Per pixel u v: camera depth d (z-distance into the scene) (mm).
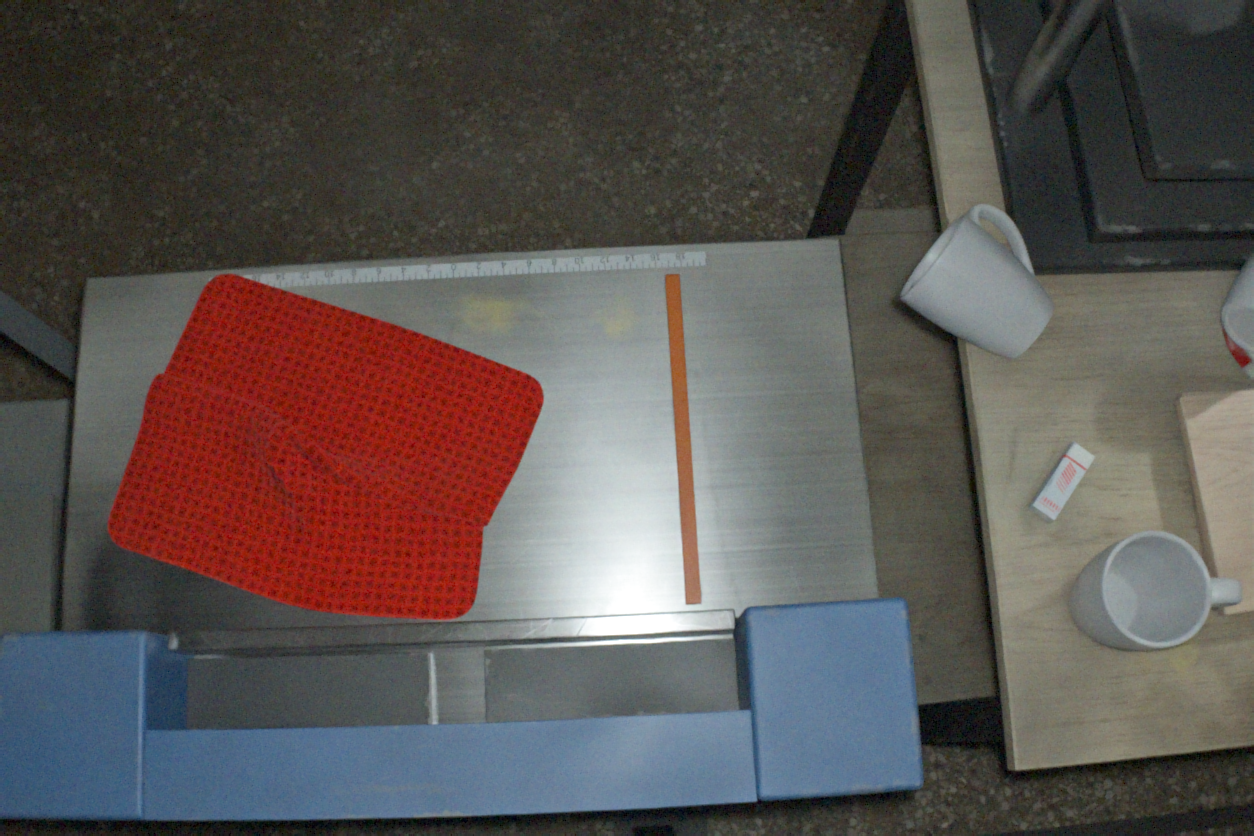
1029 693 866
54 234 1940
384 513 867
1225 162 819
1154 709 862
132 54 2038
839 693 749
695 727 743
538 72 2026
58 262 1925
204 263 1925
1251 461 891
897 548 1561
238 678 824
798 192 1966
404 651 844
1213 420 901
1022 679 869
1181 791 1700
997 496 907
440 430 885
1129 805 1695
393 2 2066
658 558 863
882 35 1227
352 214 1950
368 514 867
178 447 880
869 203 1961
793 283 922
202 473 874
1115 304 952
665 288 919
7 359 1877
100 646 753
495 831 1684
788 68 2032
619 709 821
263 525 864
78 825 1675
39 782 727
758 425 891
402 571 856
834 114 2008
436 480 865
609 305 916
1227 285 958
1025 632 878
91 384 896
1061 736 857
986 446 918
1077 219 949
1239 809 1681
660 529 869
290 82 2020
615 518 871
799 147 1989
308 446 851
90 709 741
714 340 909
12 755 732
